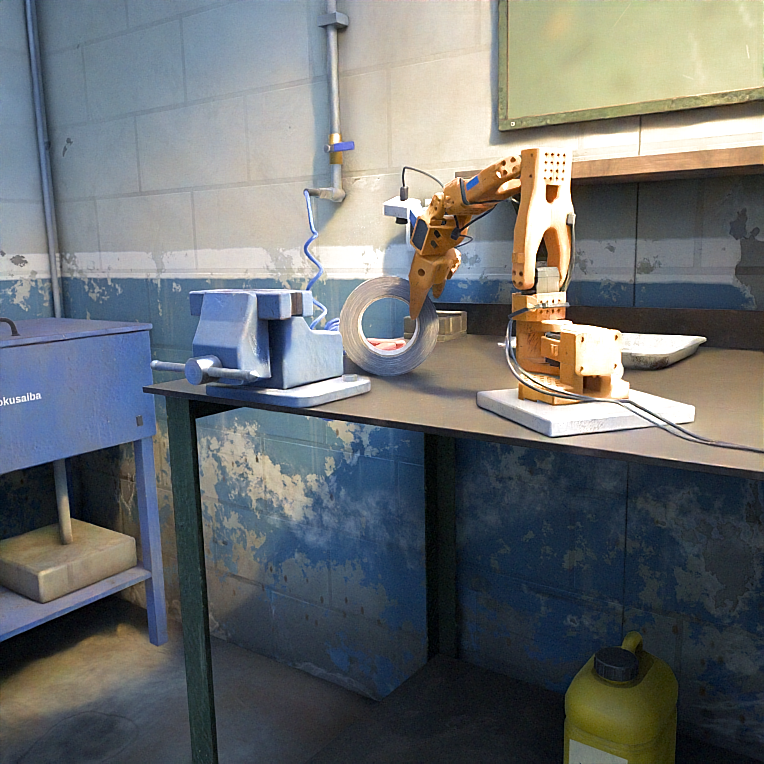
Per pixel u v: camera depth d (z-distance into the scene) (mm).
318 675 1921
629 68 1250
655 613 1383
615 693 1051
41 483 2307
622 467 1377
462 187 869
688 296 1265
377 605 1770
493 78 1404
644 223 1288
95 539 2067
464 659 1649
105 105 2058
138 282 2094
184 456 1004
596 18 1268
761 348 1193
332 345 928
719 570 1305
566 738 1097
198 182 1897
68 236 2249
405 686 1521
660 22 1212
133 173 2035
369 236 1621
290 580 1927
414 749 1331
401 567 1711
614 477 1388
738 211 1202
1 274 2156
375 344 1226
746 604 1288
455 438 1574
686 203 1245
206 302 853
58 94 2171
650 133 1260
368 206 1610
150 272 2058
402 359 1031
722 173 1150
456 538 1612
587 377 779
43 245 2249
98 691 1889
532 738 1352
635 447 649
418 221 940
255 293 824
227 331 825
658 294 1293
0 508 2212
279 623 1976
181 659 2028
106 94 2049
